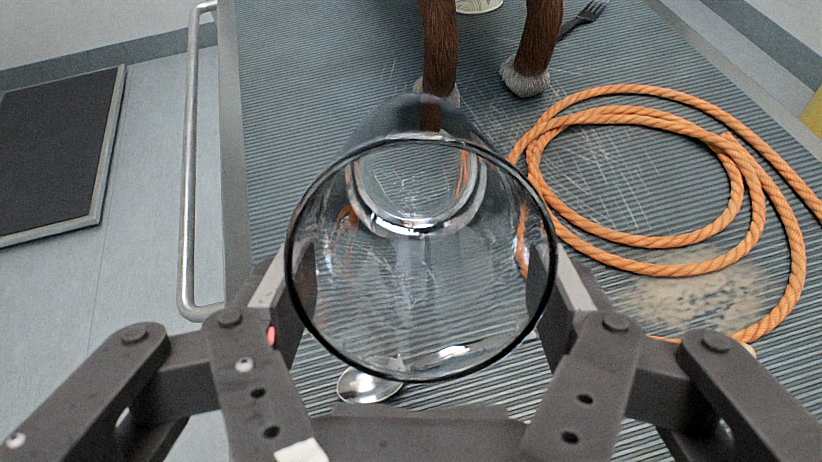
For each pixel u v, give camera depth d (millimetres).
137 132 1950
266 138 537
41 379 1335
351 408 85
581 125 506
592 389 79
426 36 443
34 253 1613
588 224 418
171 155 1846
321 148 520
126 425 104
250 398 78
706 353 94
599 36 598
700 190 442
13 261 1601
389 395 344
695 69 545
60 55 2150
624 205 439
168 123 1966
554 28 446
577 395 78
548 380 351
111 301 1470
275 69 616
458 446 77
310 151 518
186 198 525
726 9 2032
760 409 81
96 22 2083
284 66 618
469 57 594
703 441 99
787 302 359
